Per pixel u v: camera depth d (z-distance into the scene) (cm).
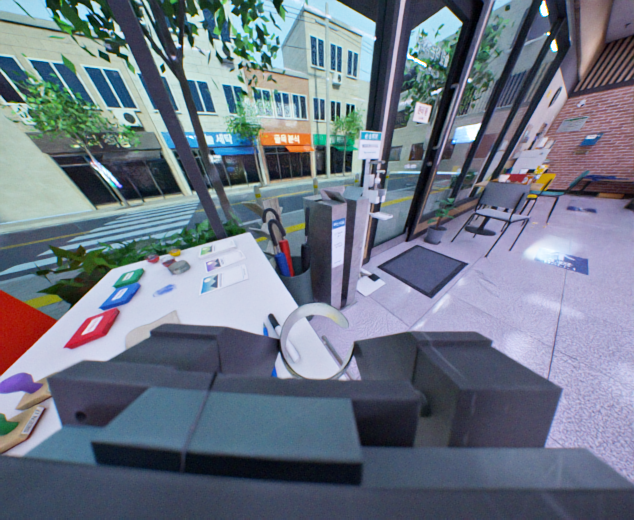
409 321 108.3
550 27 166.8
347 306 120.7
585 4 170.8
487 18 103.5
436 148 144.8
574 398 66.4
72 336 30.8
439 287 133.1
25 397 21.7
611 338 86.4
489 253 175.0
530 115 264.3
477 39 107.8
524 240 196.0
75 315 37.9
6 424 18.3
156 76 45.6
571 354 81.4
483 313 108.6
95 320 34.3
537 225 234.7
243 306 37.7
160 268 56.0
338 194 68.2
